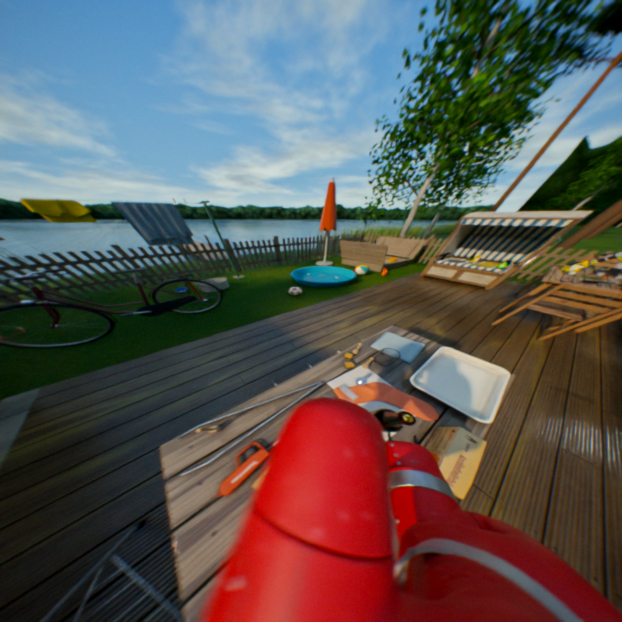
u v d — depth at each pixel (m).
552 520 0.702
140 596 0.559
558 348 1.630
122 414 1.070
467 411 0.482
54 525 0.686
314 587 0.063
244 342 1.688
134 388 1.232
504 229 2.842
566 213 2.059
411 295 2.725
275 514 0.082
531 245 2.717
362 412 0.133
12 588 0.570
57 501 0.743
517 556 0.117
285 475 0.095
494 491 0.776
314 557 0.069
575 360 1.493
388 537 0.081
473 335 1.804
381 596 0.066
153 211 2.260
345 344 1.669
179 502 0.328
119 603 0.549
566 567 0.116
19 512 0.715
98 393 1.198
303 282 3.038
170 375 1.334
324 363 0.640
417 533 0.135
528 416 1.070
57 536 0.662
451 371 0.607
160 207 2.265
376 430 0.122
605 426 1.021
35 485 0.787
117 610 0.539
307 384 0.560
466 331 1.869
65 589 0.569
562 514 0.718
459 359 0.659
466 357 0.646
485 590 0.078
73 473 0.824
